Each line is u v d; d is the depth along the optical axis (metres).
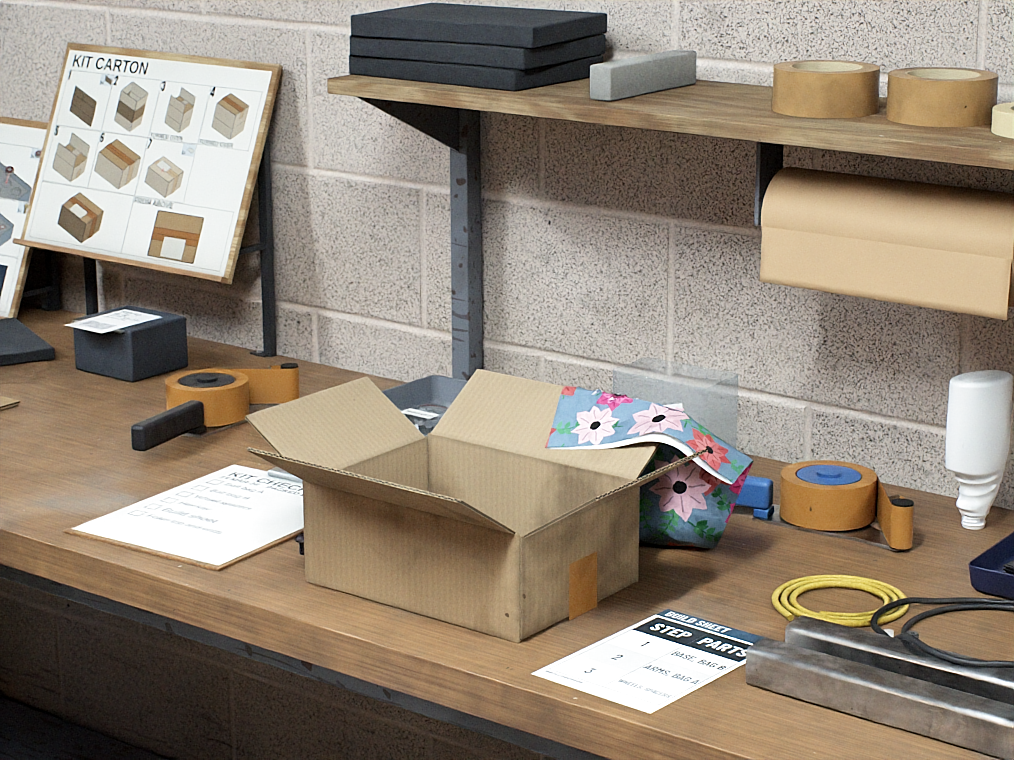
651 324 2.786
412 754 3.220
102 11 3.284
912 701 1.918
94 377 3.073
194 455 2.721
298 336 3.178
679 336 2.764
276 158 3.128
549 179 2.837
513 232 2.892
